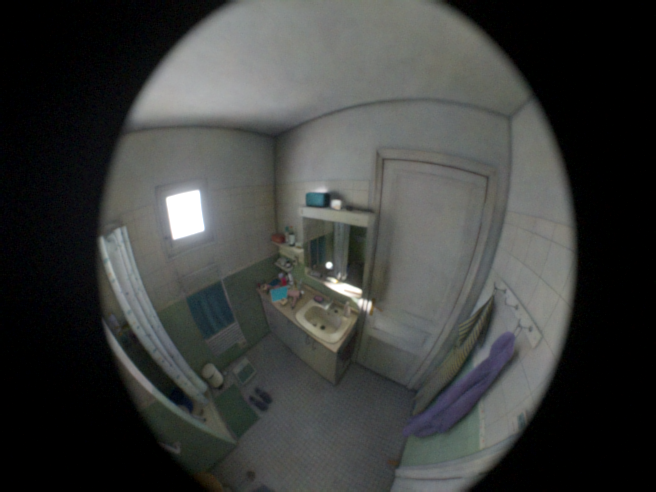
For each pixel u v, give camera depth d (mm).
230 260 1333
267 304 1707
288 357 1710
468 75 239
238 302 1490
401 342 1221
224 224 1198
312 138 1177
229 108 645
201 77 257
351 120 930
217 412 756
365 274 1136
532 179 216
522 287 291
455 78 305
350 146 1011
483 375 326
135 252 396
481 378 332
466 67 206
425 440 523
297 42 290
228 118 769
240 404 981
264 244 1725
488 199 547
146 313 414
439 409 489
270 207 1684
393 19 153
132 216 336
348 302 1345
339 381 1470
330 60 422
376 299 1266
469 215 665
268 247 1792
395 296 1161
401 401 1172
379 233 1094
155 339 434
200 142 740
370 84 592
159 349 447
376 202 1023
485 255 645
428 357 1067
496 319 446
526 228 293
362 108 848
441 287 905
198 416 598
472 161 540
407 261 1027
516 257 366
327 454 721
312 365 1500
